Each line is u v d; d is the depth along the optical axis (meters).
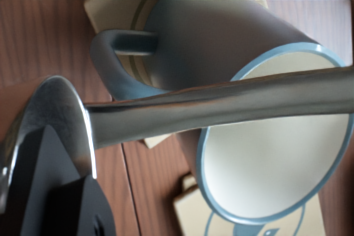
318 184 0.328
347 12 0.435
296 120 0.350
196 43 0.317
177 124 0.190
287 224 0.465
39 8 0.347
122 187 0.409
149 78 0.362
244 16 0.318
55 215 0.141
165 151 0.413
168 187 0.423
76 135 0.188
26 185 0.138
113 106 0.188
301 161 0.339
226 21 0.317
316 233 0.481
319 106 0.188
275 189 0.334
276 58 0.366
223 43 0.304
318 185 0.328
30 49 0.353
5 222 0.132
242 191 0.331
